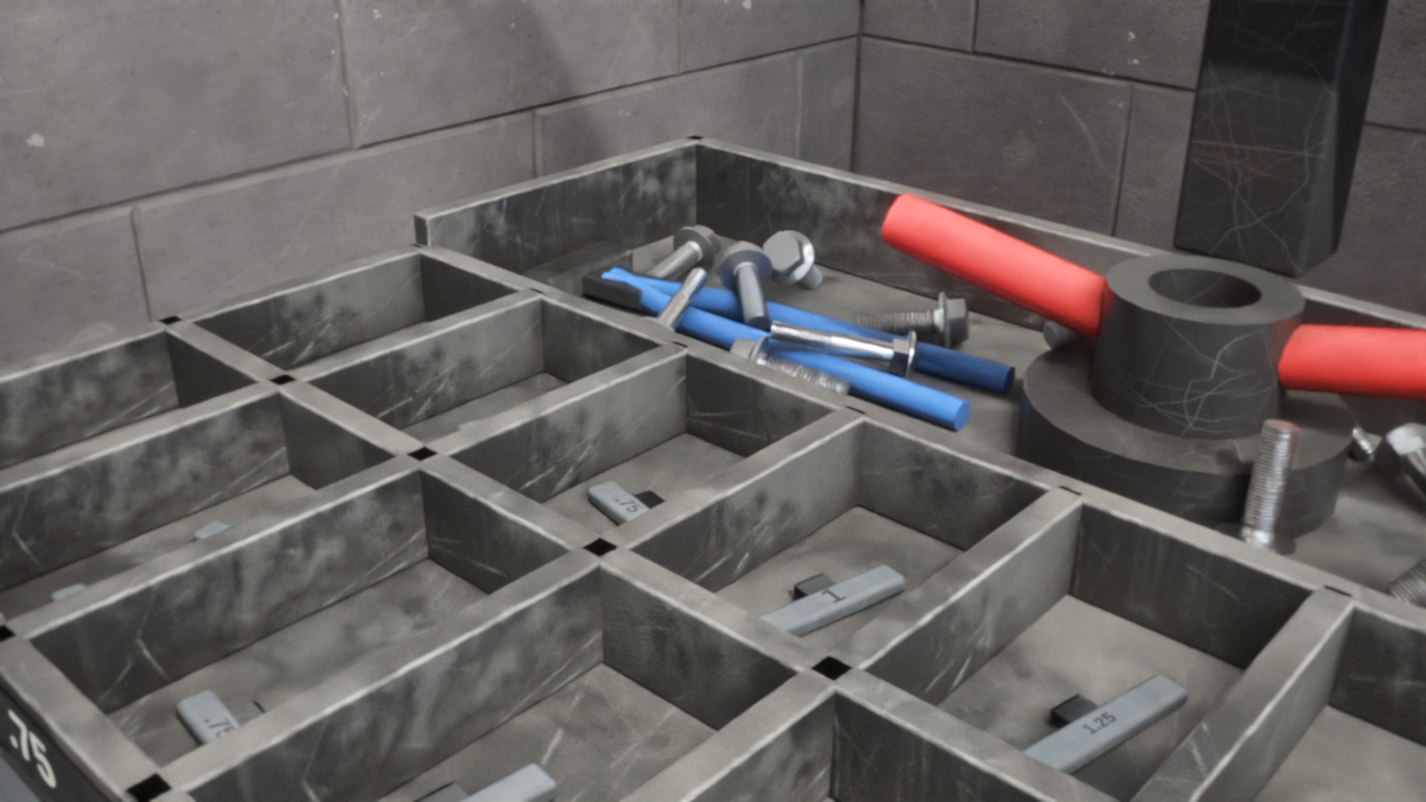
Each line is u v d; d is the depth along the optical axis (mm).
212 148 1039
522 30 1231
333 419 478
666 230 766
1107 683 404
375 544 443
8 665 347
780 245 653
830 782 356
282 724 327
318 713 332
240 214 1073
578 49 1289
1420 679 371
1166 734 383
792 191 725
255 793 322
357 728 342
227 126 1043
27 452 522
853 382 577
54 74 931
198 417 478
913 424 477
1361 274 1305
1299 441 483
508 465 479
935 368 596
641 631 392
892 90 1610
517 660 380
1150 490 471
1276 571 393
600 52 1311
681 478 517
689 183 768
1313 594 382
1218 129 569
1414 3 1195
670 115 1412
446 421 559
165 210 1024
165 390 560
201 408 484
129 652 384
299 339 603
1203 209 585
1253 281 502
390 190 1176
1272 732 346
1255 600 399
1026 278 526
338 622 429
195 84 1012
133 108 982
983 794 319
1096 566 434
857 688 342
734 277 652
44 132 938
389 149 1163
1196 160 580
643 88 1373
